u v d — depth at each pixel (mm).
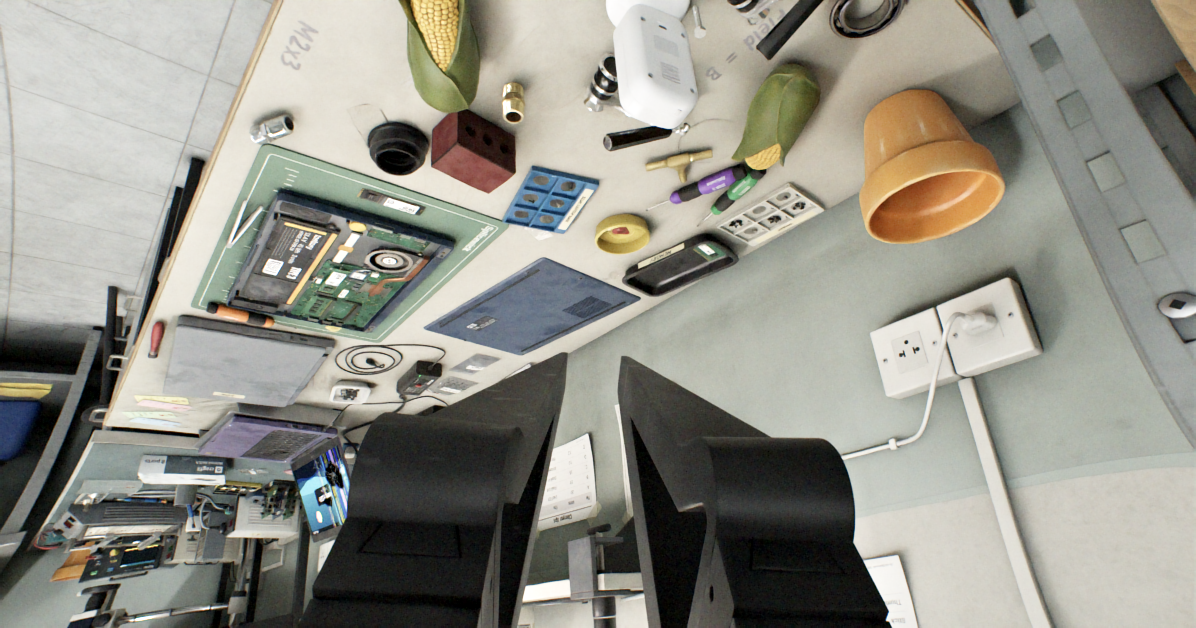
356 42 598
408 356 1279
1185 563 572
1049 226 699
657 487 134
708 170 815
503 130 718
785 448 93
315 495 1638
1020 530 657
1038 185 717
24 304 2499
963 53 666
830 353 878
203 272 938
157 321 1064
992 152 765
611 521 1140
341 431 1698
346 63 619
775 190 863
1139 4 558
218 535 2323
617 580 801
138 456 1705
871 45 649
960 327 722
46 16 1428
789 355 928
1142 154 293
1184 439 583
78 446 2956
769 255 997
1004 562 662
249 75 621
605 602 803
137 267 2313
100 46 1482
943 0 603
